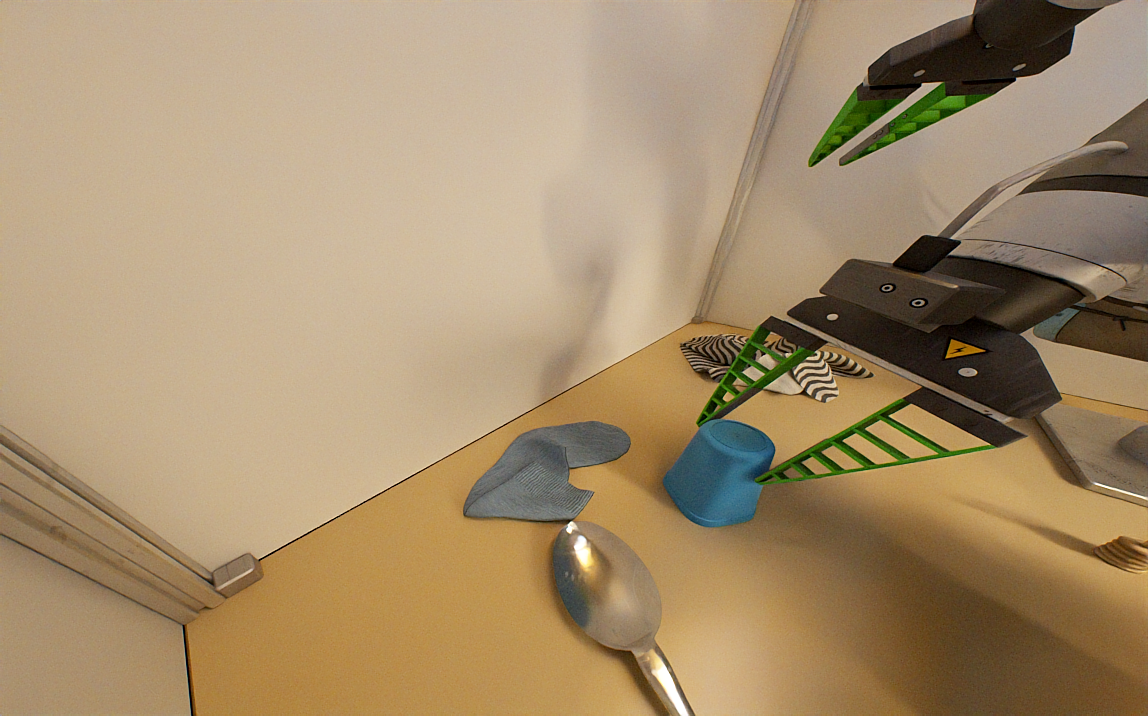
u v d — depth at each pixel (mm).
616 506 279
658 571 229
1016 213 153
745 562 235
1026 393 147
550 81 238
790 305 626
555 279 337
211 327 163
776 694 171
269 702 167
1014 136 397
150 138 127
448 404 304
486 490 291
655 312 565
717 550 243
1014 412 148
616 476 310
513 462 323
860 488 298
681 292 614
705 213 538
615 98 290
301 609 206
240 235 157
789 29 464
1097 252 135
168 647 176
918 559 238
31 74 106
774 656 185
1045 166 122
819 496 290
